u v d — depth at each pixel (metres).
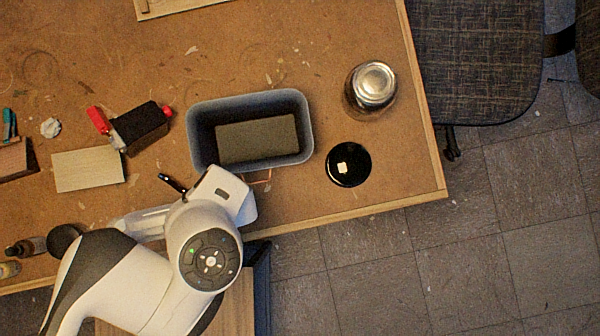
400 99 1.014
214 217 0.594
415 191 1.012
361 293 1.770
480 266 1.762
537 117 1.761
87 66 1.029
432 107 1.303
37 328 1.795
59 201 1.028
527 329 1.757
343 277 1.772
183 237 0.563
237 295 1.199
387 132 1.014
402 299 1.767
